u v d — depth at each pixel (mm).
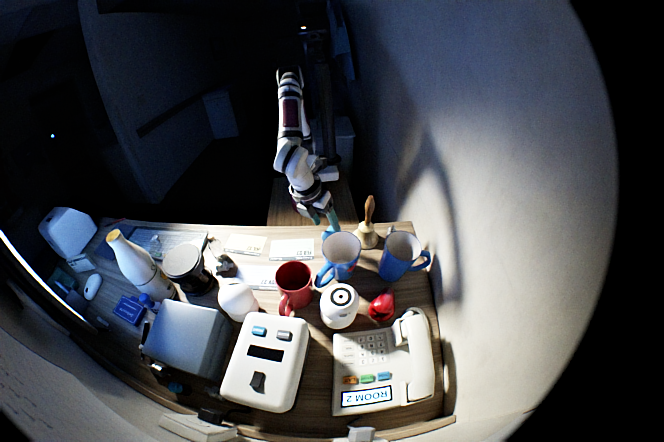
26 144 1870
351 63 1218
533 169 122
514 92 136
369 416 211
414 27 378
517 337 86
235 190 2324
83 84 2933
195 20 2830
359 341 342
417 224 548
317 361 347
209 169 2855
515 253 146
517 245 145
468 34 194
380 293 408
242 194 2239
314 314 444
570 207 54
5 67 927
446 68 301
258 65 5839
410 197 612
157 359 302
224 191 2349
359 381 262
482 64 188
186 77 2744
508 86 145
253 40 5423
